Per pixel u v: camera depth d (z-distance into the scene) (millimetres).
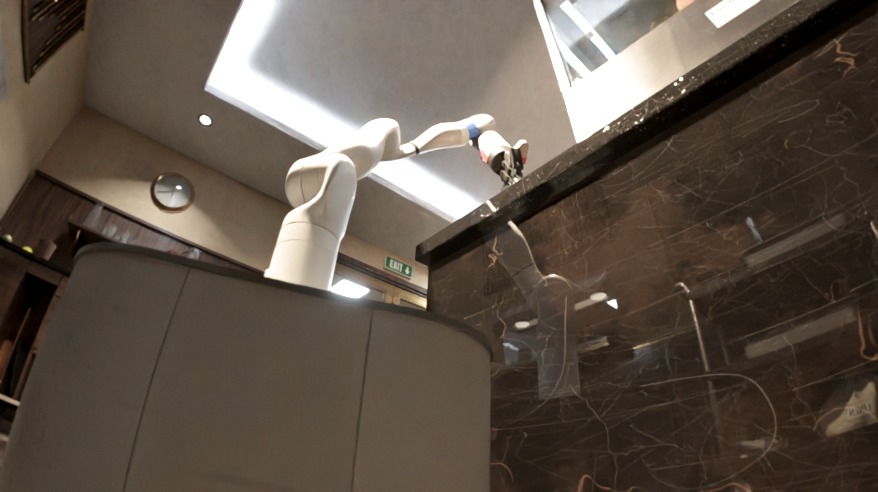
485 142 1075
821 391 263
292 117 3128
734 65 444
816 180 333
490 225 772
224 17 2142
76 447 189
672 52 563
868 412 221
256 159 3204
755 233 376
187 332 260
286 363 276
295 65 2717
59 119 2301
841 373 254
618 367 451
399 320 326
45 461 177
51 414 196
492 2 2289
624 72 637
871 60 300
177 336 256
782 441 273
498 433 548
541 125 3093
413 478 262
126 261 271
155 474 202
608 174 588
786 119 381
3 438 757
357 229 3988
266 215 3496
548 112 2981
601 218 567
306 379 275
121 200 2638
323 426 261
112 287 257
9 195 1947
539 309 592
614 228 542
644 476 364
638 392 416
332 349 294
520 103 2932
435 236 871
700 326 391
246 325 280
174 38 2236
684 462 339
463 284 763
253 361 268
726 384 342
